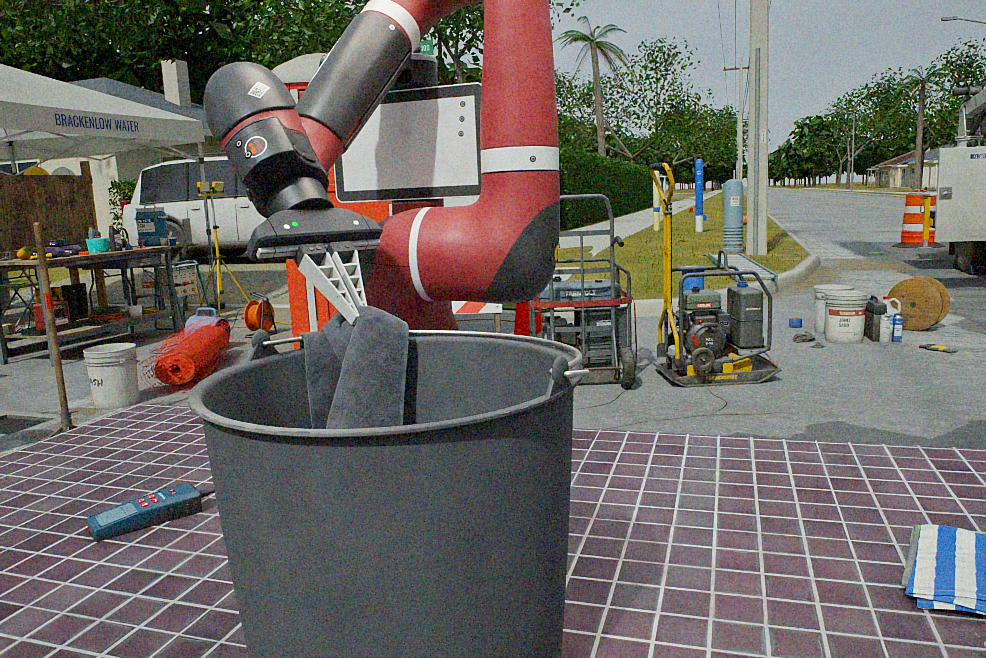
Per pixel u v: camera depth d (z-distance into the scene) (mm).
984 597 663
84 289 7240
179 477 1109
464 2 1024
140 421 1414
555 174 982
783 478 1006
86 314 7272
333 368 688
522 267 975
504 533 480
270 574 478
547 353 629
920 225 12778
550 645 547
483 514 467
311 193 721
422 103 1089
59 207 6854
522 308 5417
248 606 509
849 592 718
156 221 8419
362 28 972
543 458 497
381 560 454
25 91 7084
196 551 866
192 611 736
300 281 5312
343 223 735
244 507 477
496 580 483
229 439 471
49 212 6752
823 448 1112
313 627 473
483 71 968
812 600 707
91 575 817
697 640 654
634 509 931
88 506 1011
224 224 11469
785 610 693
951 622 659
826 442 1137
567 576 775
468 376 702
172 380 4922
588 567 792
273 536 467
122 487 1077
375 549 452
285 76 5042
